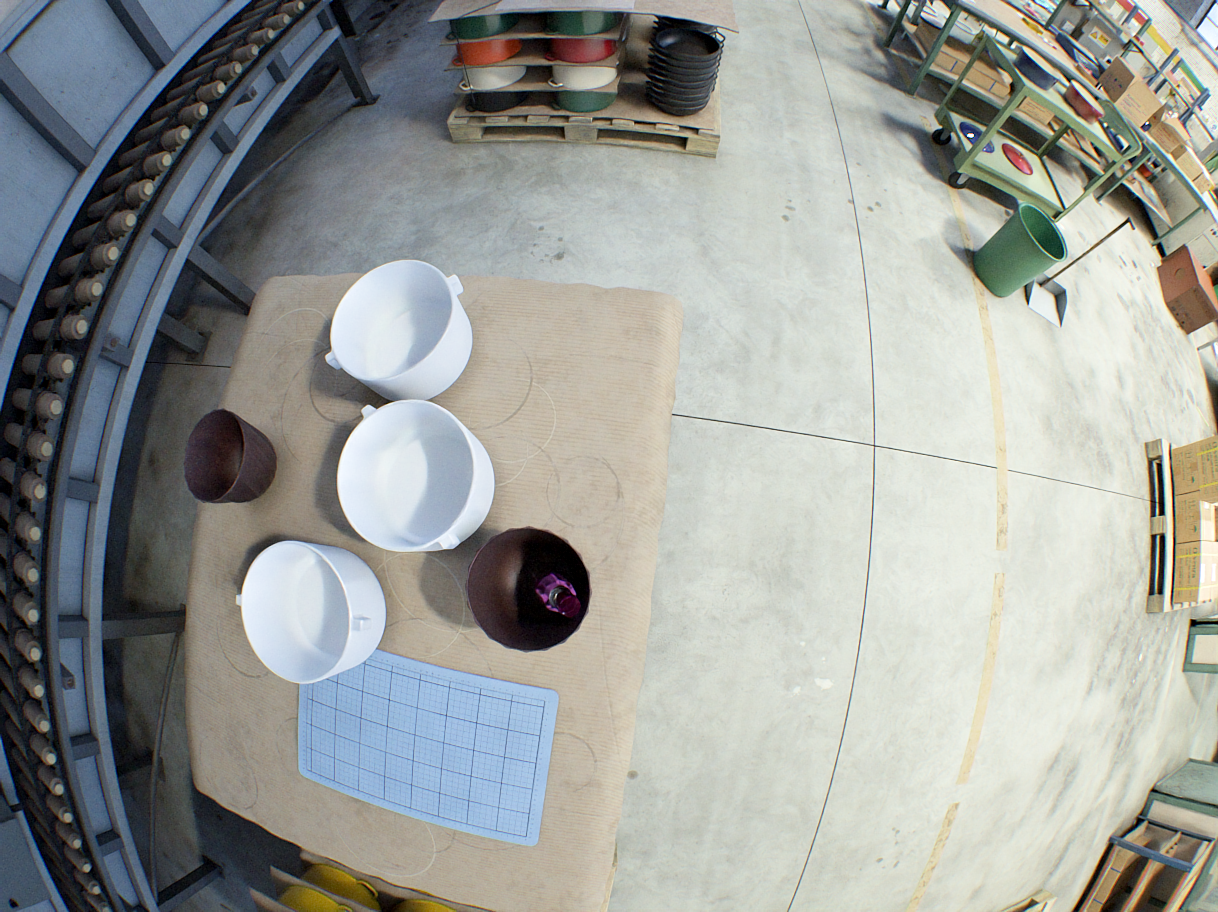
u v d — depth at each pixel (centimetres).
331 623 63.9
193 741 60.6
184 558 141.8
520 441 73.3
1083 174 199.9
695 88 149.1
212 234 174.6
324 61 214.1
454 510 68.0
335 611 64.4
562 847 59.8
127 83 57.9
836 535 146.0
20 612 43.3
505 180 174.8
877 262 168.4
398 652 66.4
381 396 74.8
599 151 178.3
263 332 77.8
